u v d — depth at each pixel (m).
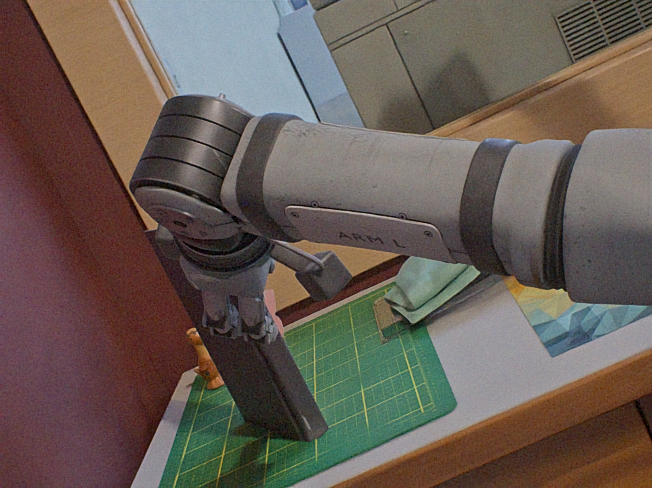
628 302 0.429
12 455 0.867
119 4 1.248
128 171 1.251
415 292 1.021
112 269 1.296
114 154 1.246
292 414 0.873
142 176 0.514
